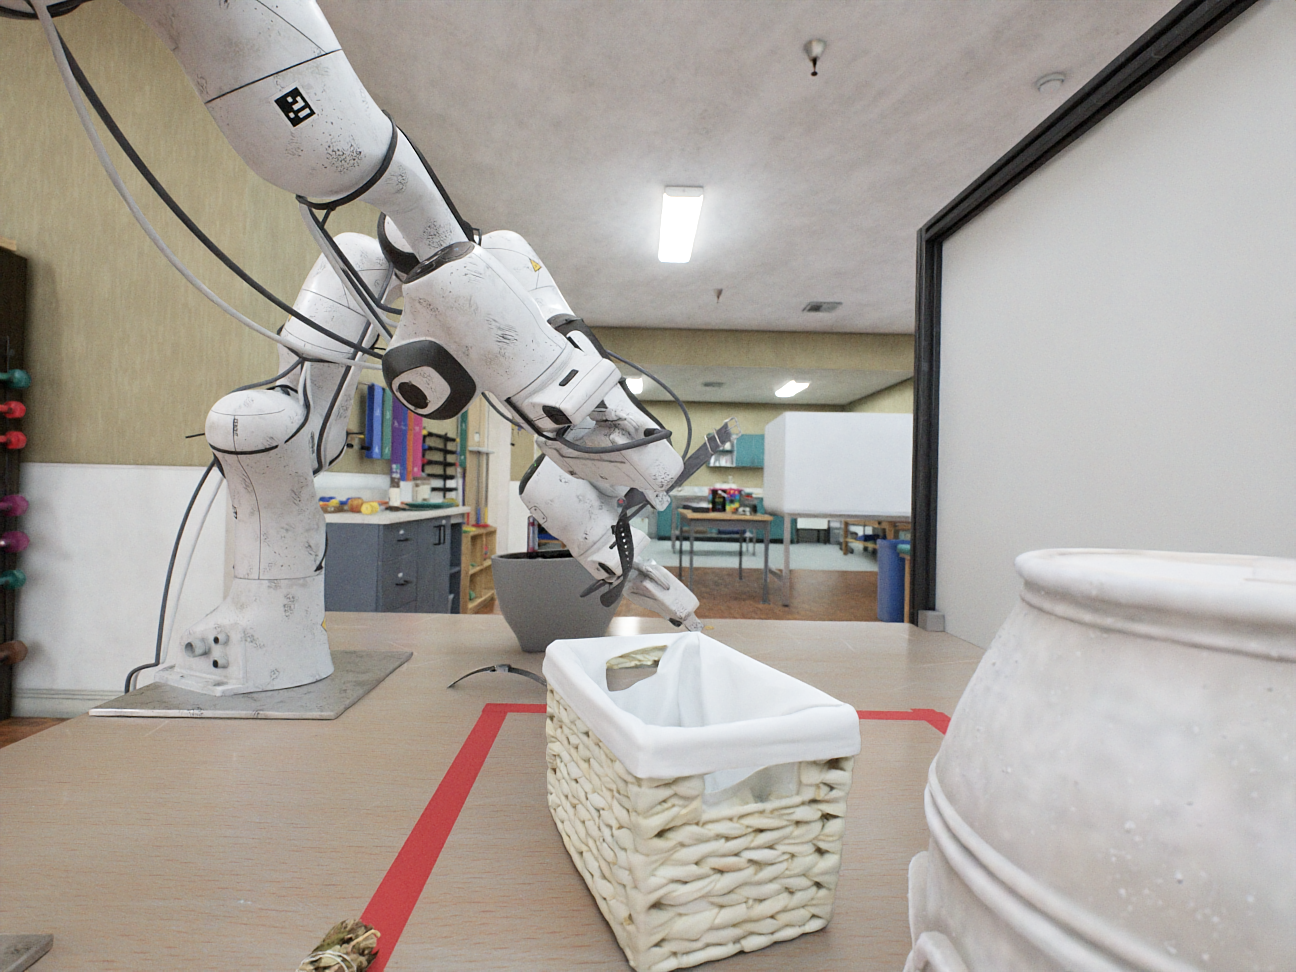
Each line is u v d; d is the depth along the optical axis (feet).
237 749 2.174
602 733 1.326
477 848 1.621
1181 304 2.547
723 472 40.973
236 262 8.626
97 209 8.642
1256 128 2.260
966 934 0.887
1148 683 0.757
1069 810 0.769
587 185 14.155
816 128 11.712
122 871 1.491
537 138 12.284
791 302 22.563
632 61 9.993
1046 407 3.345
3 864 1.506
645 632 4.078
